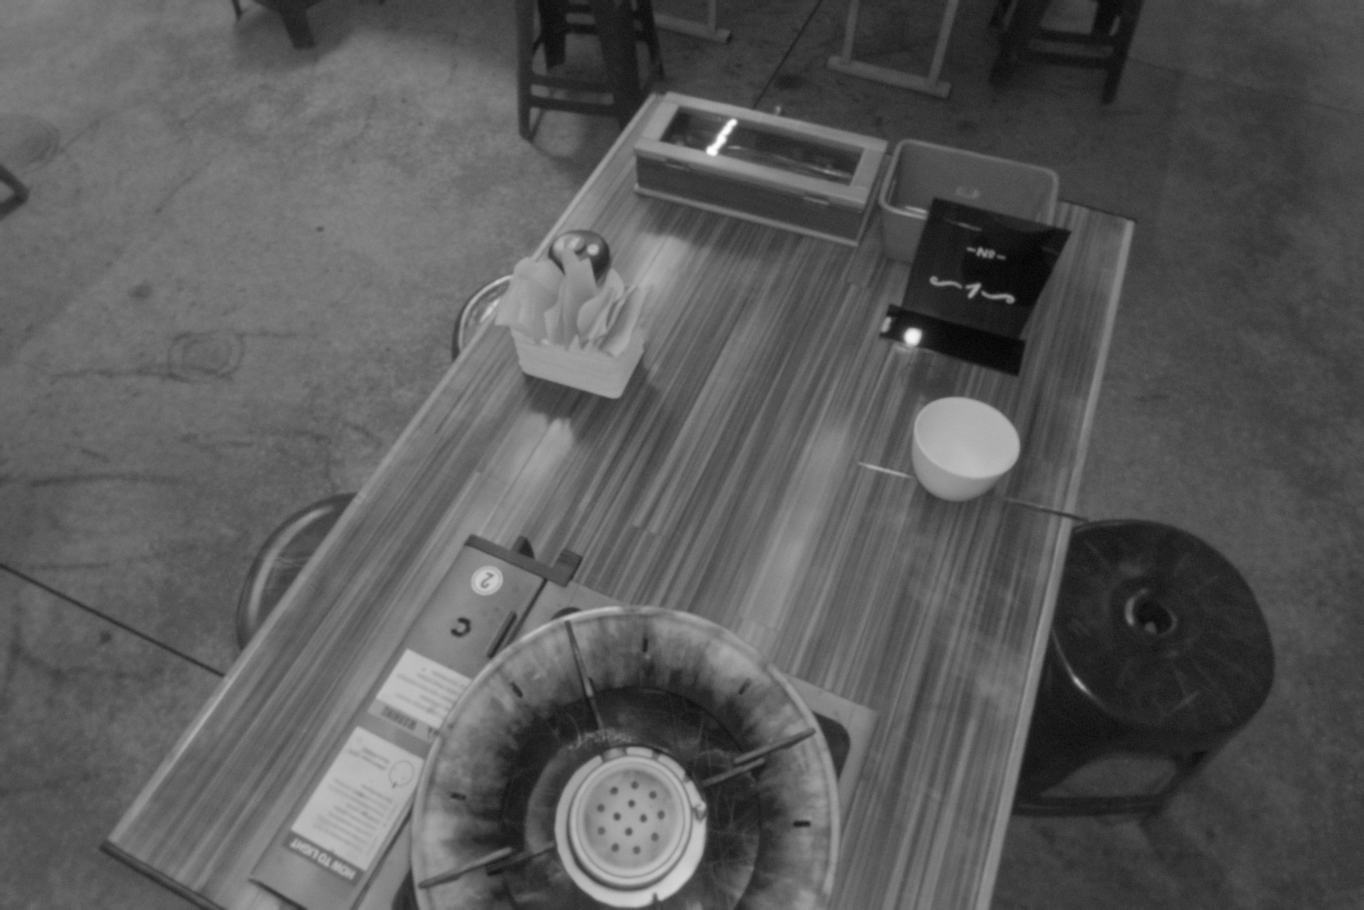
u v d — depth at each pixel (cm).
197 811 66.9
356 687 72.2
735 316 94.4
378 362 185.5
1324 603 154.1
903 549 78.9
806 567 78.0
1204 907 127.9
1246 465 170.1
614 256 99.4
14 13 260.9
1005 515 80.8
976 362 90.2
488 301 133.6
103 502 167.0
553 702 60.4
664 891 62.5
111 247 205.2
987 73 240.5
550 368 88.1
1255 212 209.5
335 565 78.4
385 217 210.1
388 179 217.6
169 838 65.9
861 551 78.8
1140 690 100.0
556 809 59.1
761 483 82.8
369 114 232.1
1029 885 129.8
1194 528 162.5
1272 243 203.7
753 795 59.8
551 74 241.3
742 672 59.2
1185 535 110.6
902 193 101.8
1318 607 153.7
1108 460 170.9
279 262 202.0
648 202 104.4
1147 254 201.8
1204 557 109.2
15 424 177.2
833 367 90.4
